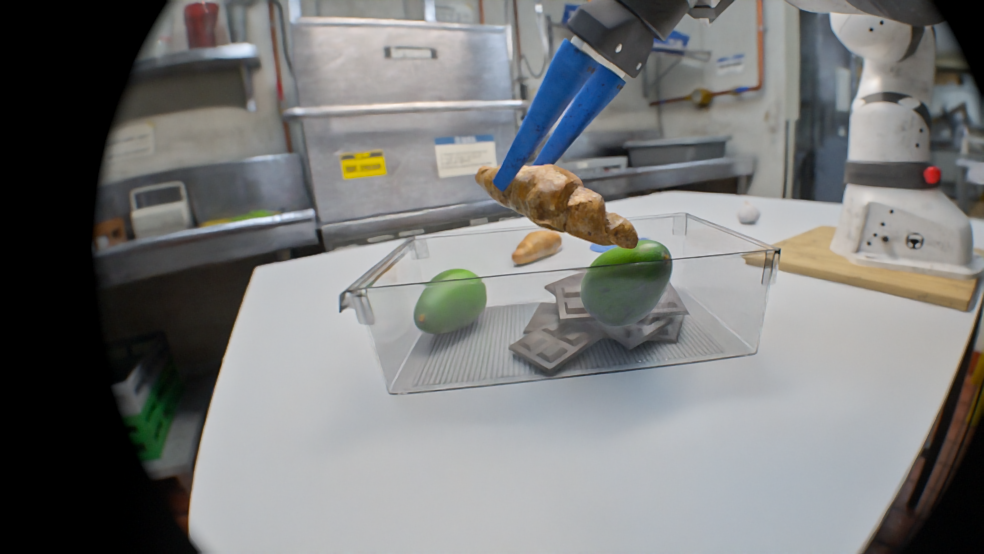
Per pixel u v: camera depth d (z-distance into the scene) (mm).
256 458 260
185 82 1343
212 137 1440
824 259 556
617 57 280
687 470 234
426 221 1250
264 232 1009
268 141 1558
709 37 2264
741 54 2119
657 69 2643
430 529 206
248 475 243
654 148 2216
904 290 433
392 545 195
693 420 279
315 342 448
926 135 474
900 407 258
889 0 179
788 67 1955
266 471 248
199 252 929
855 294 461
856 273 489
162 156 1348
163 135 1335
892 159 490
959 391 811
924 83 470
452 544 196
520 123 2173
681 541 188
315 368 388
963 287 406
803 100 2533
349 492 232
